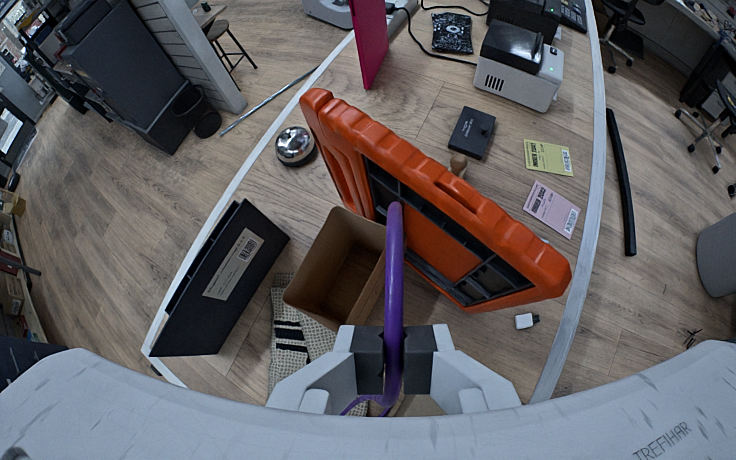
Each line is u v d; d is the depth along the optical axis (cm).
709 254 88.3
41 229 176.3
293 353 40.4
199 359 42.9
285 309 43.8
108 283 142.5
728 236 73.7
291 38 203.4
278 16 222.9
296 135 51.5
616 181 127.2
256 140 165.1
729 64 82.6
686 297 94.6
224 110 179.5
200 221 149.2
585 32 62.5
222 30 147.2
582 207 44.7
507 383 5.6
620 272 109.7
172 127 162.2
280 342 41.5
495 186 48.5
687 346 84.2
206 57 131.4
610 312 103.8
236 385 40.8
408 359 7.6
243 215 35.4
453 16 67.1
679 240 107.2
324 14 196.7
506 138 51.9
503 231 17.5
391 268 8.9
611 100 148.3
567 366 99.2
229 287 39.0
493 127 53.1
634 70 158.2
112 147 192.0
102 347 126.3
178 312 30.8
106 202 168.6
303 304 37.5
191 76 152.5
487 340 39.4
